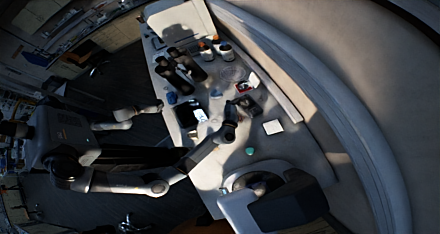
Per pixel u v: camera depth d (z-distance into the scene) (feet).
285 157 2.185
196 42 2.819
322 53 1.004
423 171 0.438
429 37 0.189
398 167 0.671
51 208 6.233
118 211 5.127
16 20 2.684
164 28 2.201
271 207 0.979
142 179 1.485
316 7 0.667
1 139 6.988
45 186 6.983
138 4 5.954
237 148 2.402
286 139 2.271
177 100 2.952
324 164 1.996
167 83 3.164
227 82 2.832
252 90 2.665
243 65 2.884
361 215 1.298
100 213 5.272
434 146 0.363
